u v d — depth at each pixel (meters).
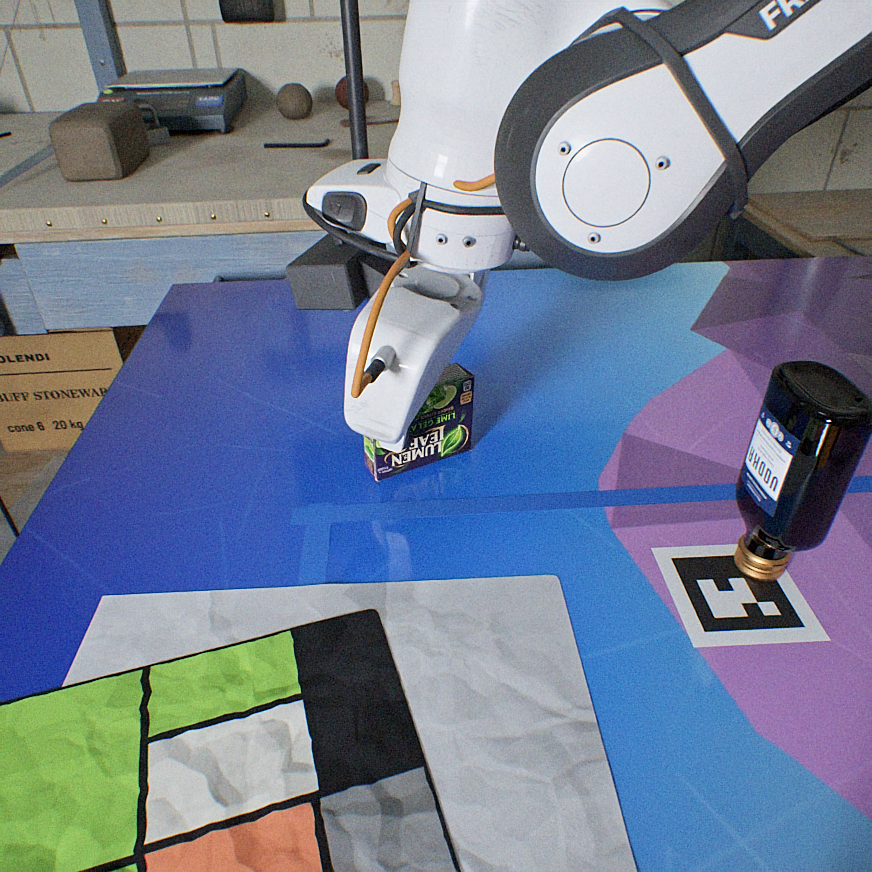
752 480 0.417
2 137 1.223
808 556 0.463
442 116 0.357
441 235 0.391
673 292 0.818
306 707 0.374
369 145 1.129
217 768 0.347
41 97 1.417
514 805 0.330
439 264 0.405
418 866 0.309
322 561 0.466
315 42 1.402
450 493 0.522
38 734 0.364
